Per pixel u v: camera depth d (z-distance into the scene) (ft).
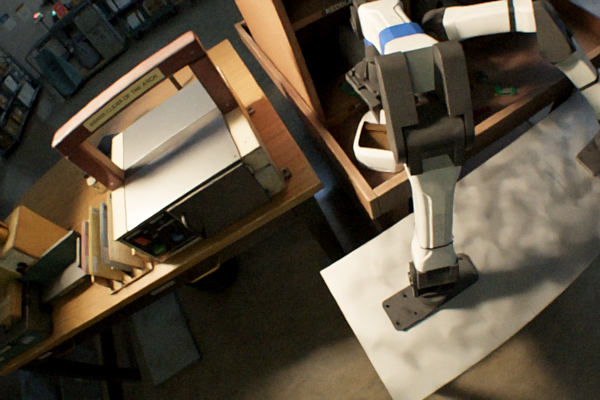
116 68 12.226
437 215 1.240
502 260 1.816
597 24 2.260
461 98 0.925
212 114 2.319
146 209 2.035
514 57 2.558
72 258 2.669
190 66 1.852
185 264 2.445
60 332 2.504
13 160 12.531
